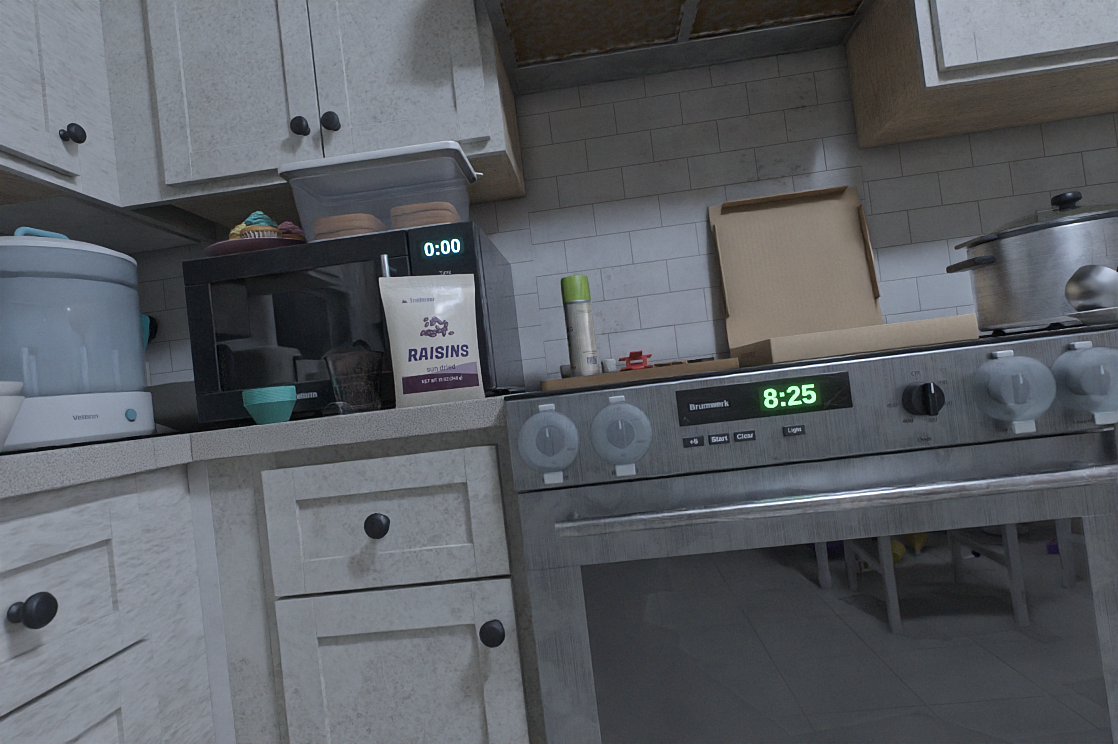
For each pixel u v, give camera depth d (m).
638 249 1.427
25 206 1.152
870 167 1.390
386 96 1.161
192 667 0.852
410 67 1.158
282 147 1.167
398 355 0.878
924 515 0.765
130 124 1.213
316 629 0.849
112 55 1.218
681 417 0.785
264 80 1.180
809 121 1.402
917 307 1.377
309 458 0.875
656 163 1.427
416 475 0.842
